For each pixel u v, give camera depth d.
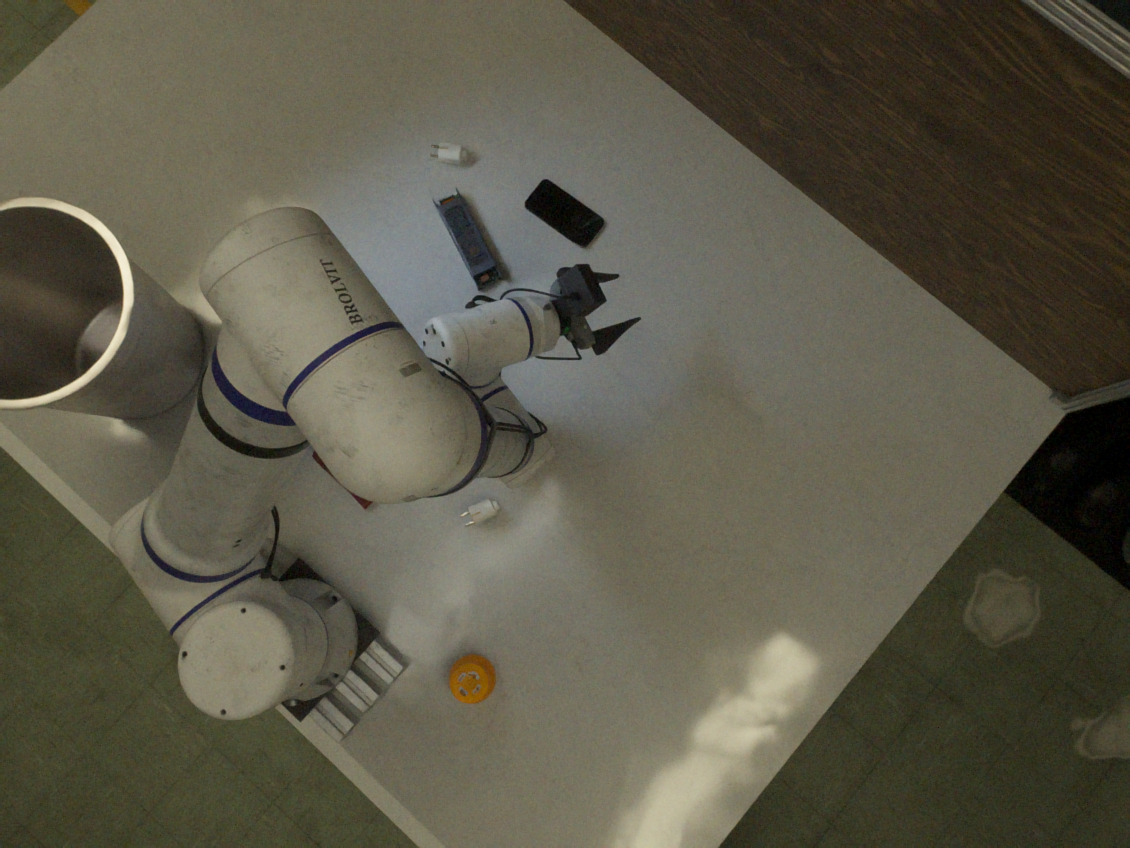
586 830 1.389
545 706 1.420
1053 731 2.201
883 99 1.218
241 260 0.723
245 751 2.200
